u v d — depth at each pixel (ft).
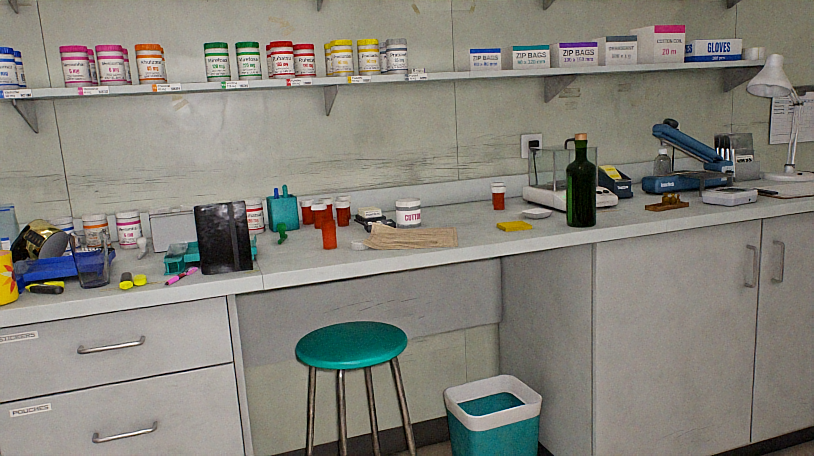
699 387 6.243
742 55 7.568
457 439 6.591
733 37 8.171
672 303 5.948
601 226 5.552
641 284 5.788
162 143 6.118
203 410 4.645
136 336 4.401
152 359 4.463
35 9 5.591
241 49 5.570
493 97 7.193
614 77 7.679
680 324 6.024
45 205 5.874
